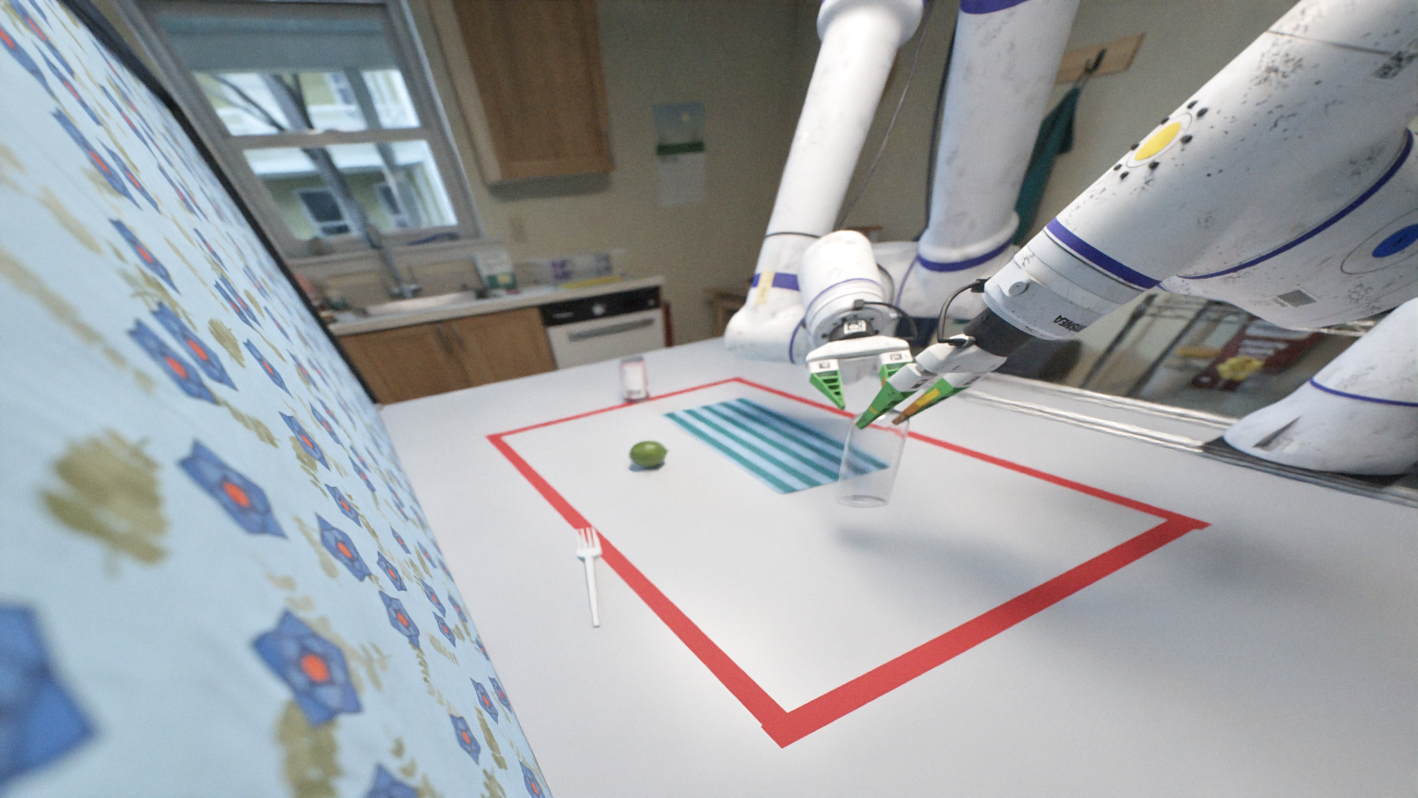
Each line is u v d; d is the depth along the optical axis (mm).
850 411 969
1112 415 852
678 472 815
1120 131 1448
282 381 351
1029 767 367
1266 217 276
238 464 184
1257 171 256
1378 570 501
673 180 2318
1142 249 298
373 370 1917
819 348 590
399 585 317
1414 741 359
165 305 213
